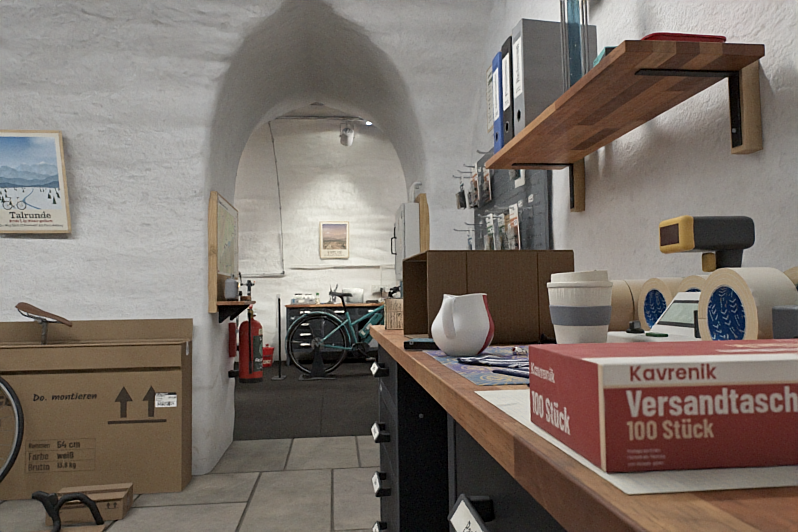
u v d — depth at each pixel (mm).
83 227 3177
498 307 1115
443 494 1343
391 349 1205
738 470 302
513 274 1123
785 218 1032
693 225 752
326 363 8407
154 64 2922
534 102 1593
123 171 3160
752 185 1108
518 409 471
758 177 1092
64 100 2983
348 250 8827
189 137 3132
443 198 3364
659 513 247
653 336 831
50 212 3098
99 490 2624
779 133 1042
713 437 304
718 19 1201
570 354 351
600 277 829
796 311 546
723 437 304
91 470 2842
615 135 1525
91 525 2467
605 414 300
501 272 1120
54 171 3059
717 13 1204
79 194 3169
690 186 1295
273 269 8840
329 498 2753
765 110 1073
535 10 2270
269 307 8933
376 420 4475
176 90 3013
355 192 8377
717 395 305
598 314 821
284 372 7457
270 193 8249
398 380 1346
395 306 1637
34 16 2711
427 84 3110
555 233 2082
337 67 3623
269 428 4255
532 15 2303
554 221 2087
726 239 752
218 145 3357
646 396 302
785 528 229
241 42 2878
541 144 1605
